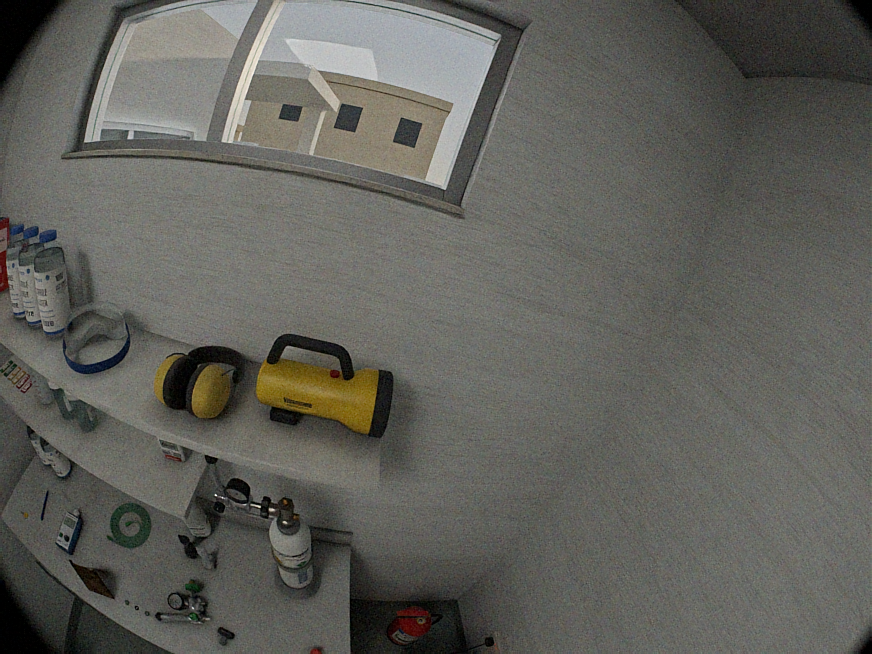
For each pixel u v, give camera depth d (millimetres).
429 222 491
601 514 741
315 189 432
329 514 793
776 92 310
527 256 545
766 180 412
